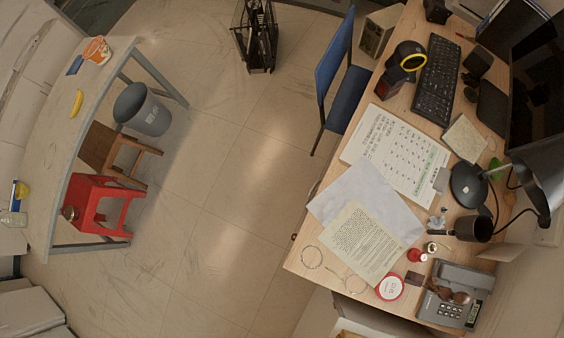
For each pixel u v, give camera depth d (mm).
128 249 1342
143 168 1363
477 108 607
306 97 1380
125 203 1189
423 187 601
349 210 601
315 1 1288
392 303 593
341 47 673
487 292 521
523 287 449
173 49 1403
